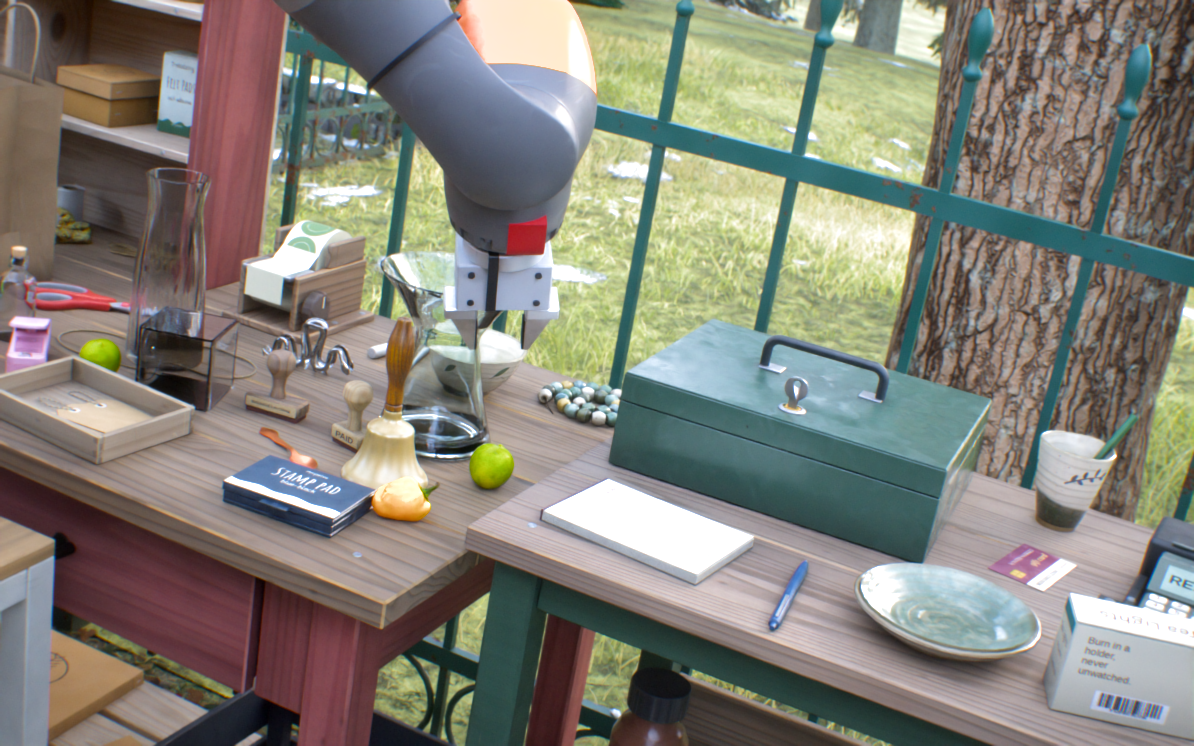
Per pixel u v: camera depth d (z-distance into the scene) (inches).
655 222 255.53
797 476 52.70
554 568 47.66
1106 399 112.57
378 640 51.67
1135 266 69.83
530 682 51.30
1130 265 69.92
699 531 50.38
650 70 443.12
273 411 60.26
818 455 52.21
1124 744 42.23
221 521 51.09
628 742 53.94
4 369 60.16
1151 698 42.81
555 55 45.01
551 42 45.09
